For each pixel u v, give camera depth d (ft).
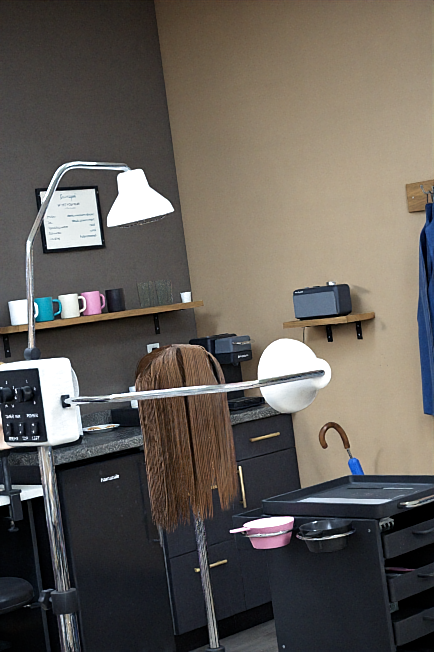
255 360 19.808
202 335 20.526
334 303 17.932
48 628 16.856
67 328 18.892
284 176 19.025
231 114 19.606
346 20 17.967
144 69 20.234
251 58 19.217
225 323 20.155
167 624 17.555
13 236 18.364
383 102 17.690
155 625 17.413
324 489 12.461
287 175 18.984
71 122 19.198
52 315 18.073
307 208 18.793
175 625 17.682
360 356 18.422
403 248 17.720
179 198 20.545
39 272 18.624
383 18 17.545
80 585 16.625
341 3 17.994
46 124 18.888
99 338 19.276
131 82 20.036
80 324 19.056
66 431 9.516
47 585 16.775
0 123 18.347
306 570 11.578
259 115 19.228
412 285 17.684
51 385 9.453
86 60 19.469
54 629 16.772
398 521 12.274
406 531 11.254
